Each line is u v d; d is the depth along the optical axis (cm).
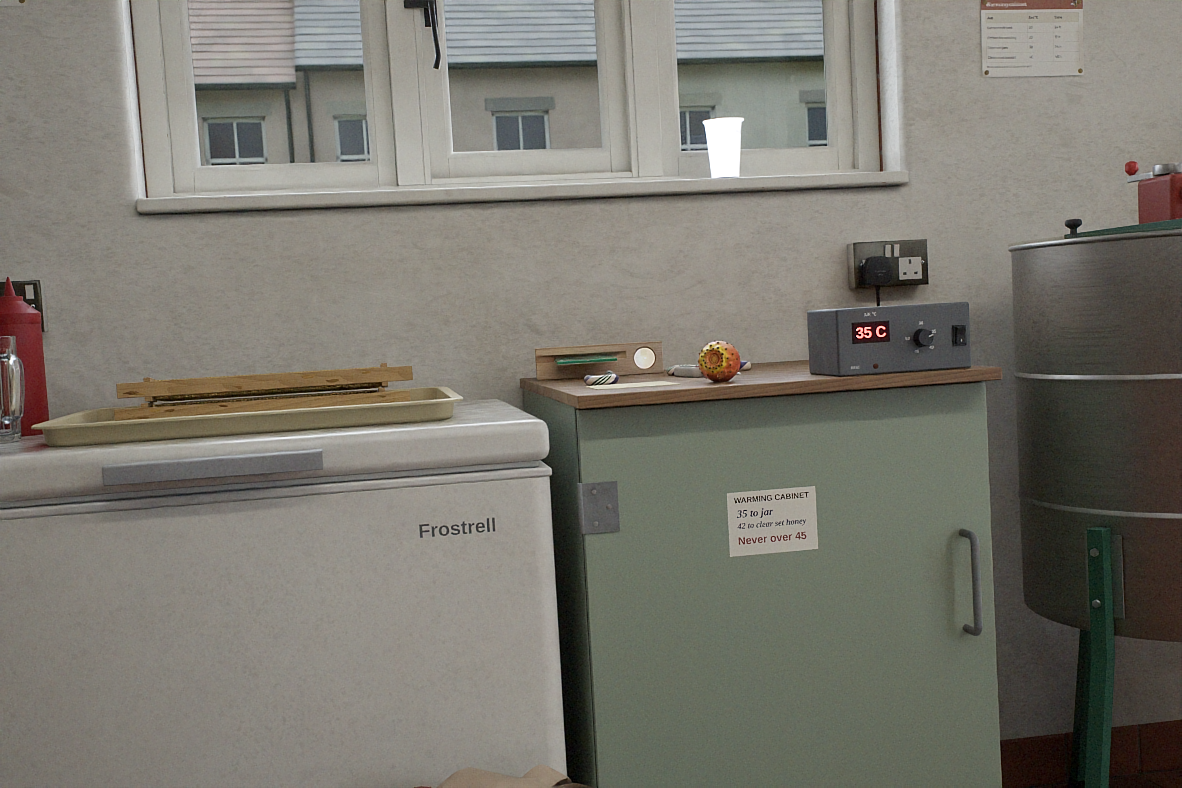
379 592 165.1
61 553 157.7
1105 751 196.8
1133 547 195.3
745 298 238.4
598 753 175.8
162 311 219.4
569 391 179.4
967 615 184.8
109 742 159.9
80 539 158.0
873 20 251.3
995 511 249.9
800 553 179.6
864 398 180.1
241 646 162.2
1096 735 197.0
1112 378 195.0
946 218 244.9
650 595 175.9
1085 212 250.0
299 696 163.9
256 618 162.4
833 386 175.1
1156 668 258.2
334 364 225.2
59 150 215.0
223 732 162.4
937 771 185.2
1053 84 247.3
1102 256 194.7
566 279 232.0
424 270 227.3
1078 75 248.1
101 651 159.2
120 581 159.1
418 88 236.2
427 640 166.6
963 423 183.1
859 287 238.1
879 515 181.5
